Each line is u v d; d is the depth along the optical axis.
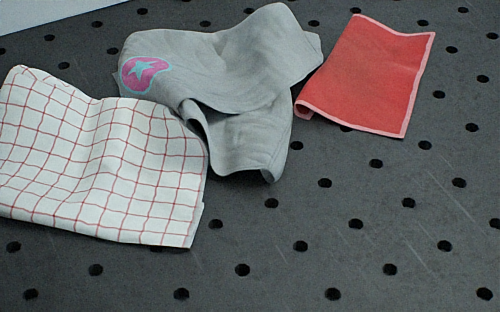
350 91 0.753
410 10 0.849
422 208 0.657
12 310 0.592
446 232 0.640
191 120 0.726
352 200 0.664
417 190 0.671
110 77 0.776
